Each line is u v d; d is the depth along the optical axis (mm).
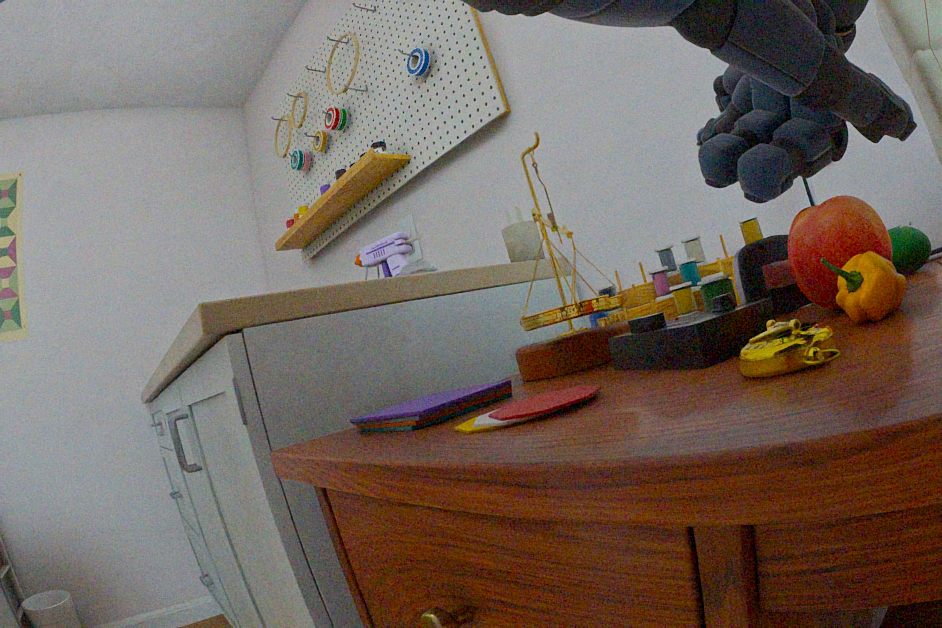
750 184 138
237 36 1601
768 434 126
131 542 1394
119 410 1508
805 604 138
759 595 153
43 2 929
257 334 510
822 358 170
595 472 161
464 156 1068
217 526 800
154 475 1534
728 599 154
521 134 945
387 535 343
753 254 402
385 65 1177
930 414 83
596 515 162
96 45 1270
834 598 128
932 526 102
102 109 1637
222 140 2013
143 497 1481
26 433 1229
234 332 510
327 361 557
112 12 1166
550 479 176
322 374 549
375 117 1232
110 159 1648
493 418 292
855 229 252
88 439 1397
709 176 156
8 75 1111
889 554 114
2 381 1203
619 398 265
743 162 139
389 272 945
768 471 116
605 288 730
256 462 476
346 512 390
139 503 1463
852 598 123
